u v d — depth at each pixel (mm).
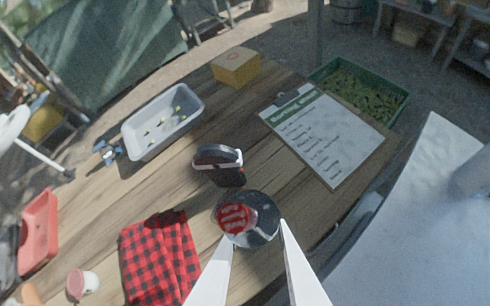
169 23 2309
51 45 1504
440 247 274
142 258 364
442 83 1534
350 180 406
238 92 648
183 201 455
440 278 242
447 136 404
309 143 477
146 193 487
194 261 361
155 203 464
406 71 1723
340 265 315
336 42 2222
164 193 477
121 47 2098
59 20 1423
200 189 467
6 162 2487
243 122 565
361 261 309
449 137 401
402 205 347
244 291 318
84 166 602
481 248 238
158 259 359
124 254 373
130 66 2327
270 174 456
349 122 489
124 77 2359
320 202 393
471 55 1379
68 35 1582
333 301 279
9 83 2467
